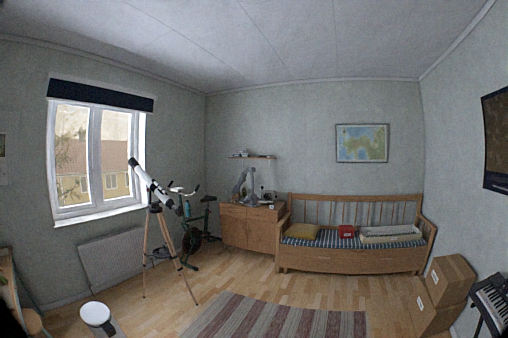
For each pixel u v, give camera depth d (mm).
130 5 779
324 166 2374
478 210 710
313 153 2428
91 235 1179
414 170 1920
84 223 1112
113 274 1232
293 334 996
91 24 782
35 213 635
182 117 2560
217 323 1110
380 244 1605
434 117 1571
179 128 2510
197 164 2881
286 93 2560
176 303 1283
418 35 1025
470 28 565
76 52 983
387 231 1854
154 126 2089
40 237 619
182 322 1045
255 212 2256
